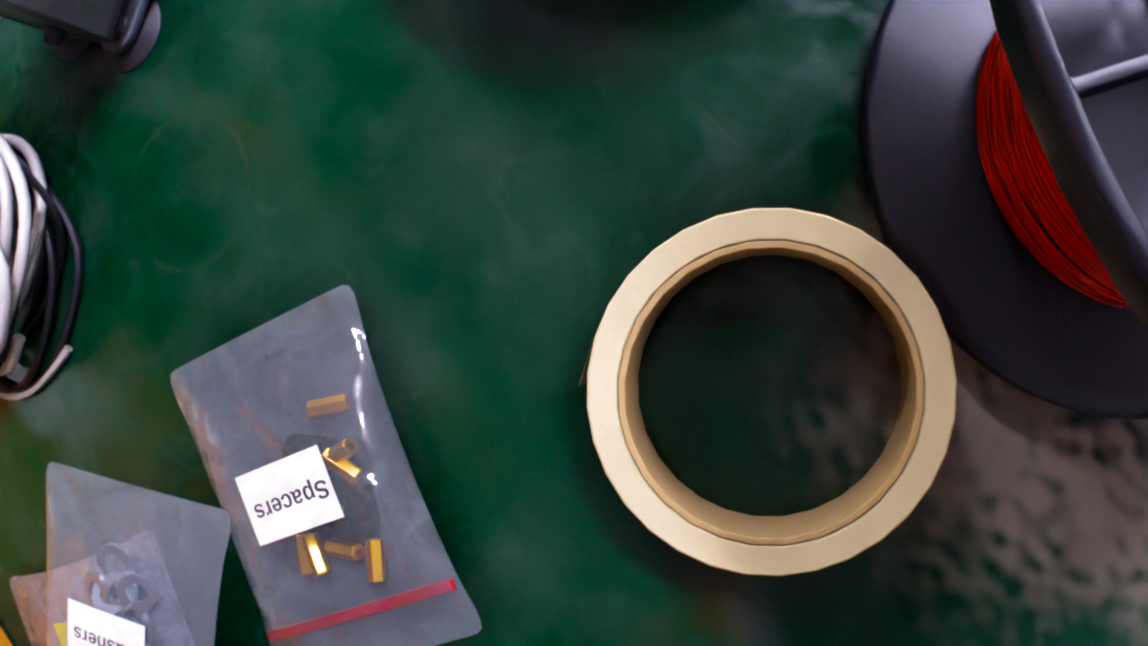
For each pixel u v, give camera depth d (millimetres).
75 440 287
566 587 237
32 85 296
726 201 225
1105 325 188
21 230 258
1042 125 84
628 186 232
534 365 239
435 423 247
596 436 210
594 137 234
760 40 222
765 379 222
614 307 208
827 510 209
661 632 229
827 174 218
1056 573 200
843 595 216
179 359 272
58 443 290
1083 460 198
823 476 218
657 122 229
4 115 301
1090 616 197
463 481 245
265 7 264
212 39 270
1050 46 79
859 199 215
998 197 190
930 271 201
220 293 268
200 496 271
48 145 292
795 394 220
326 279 257
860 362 215
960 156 198
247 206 265
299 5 260
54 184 291
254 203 264
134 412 279
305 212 259
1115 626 195
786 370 221
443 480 246
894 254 191
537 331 239
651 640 230
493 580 242
